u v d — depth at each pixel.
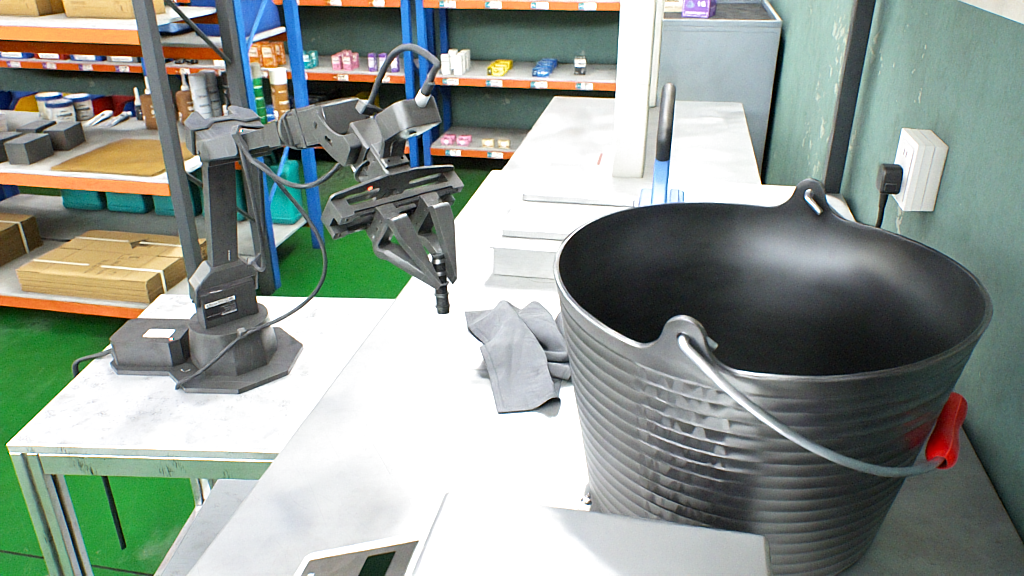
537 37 4.412
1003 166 0.815
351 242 3.459
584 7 3.855
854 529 0.607
